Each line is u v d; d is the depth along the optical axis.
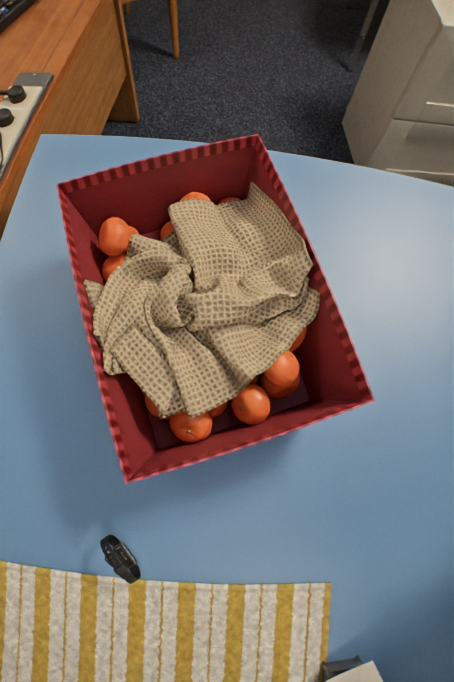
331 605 0.491
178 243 0.579
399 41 1.119
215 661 0.463
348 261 0.633
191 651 0.467
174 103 1.726
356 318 0.607
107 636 0.469
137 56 1.824
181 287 0.481
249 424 0.530
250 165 0.571
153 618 0.479
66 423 0.554
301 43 1.888
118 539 0.505
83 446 0.546
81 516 0.519
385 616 0.485
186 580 0.499
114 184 0.531
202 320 0.465
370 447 0.554
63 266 0.619
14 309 0.598
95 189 0.528
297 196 0.664
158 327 0.509
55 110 0.960
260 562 0.508
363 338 0.598
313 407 0.505
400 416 0.567
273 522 0.524
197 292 0.504
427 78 1.074
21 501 0.521
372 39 1.933
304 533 0.520
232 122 1.698
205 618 0.481
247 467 0.544
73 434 0.550
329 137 1.693
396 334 0.602
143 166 0.521
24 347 0.582
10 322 0.592
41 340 0.586
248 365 0.468
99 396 0.566
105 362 0.453
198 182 0.576
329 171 0.682
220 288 0.466
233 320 0.469
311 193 0.667
